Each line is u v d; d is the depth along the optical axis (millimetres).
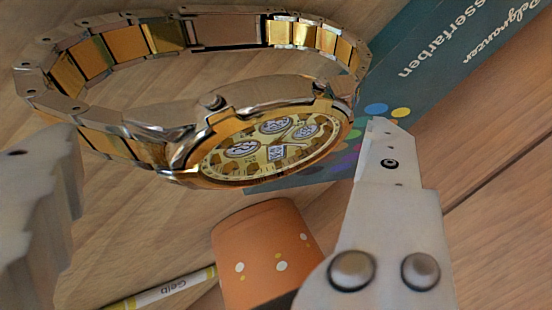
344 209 320
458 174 284
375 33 161
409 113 231
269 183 190
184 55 110
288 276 213
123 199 149
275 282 208
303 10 124
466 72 232
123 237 173
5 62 83
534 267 252
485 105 285
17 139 100
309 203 304
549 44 273
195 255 246
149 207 166
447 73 214
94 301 210
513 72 280
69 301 193
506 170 270
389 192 56
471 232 273
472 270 268
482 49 217
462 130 289
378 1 144
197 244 233
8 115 93
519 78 278
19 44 82
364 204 51
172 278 255
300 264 223
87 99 103
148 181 150
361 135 213
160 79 112
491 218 269
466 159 284
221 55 119
